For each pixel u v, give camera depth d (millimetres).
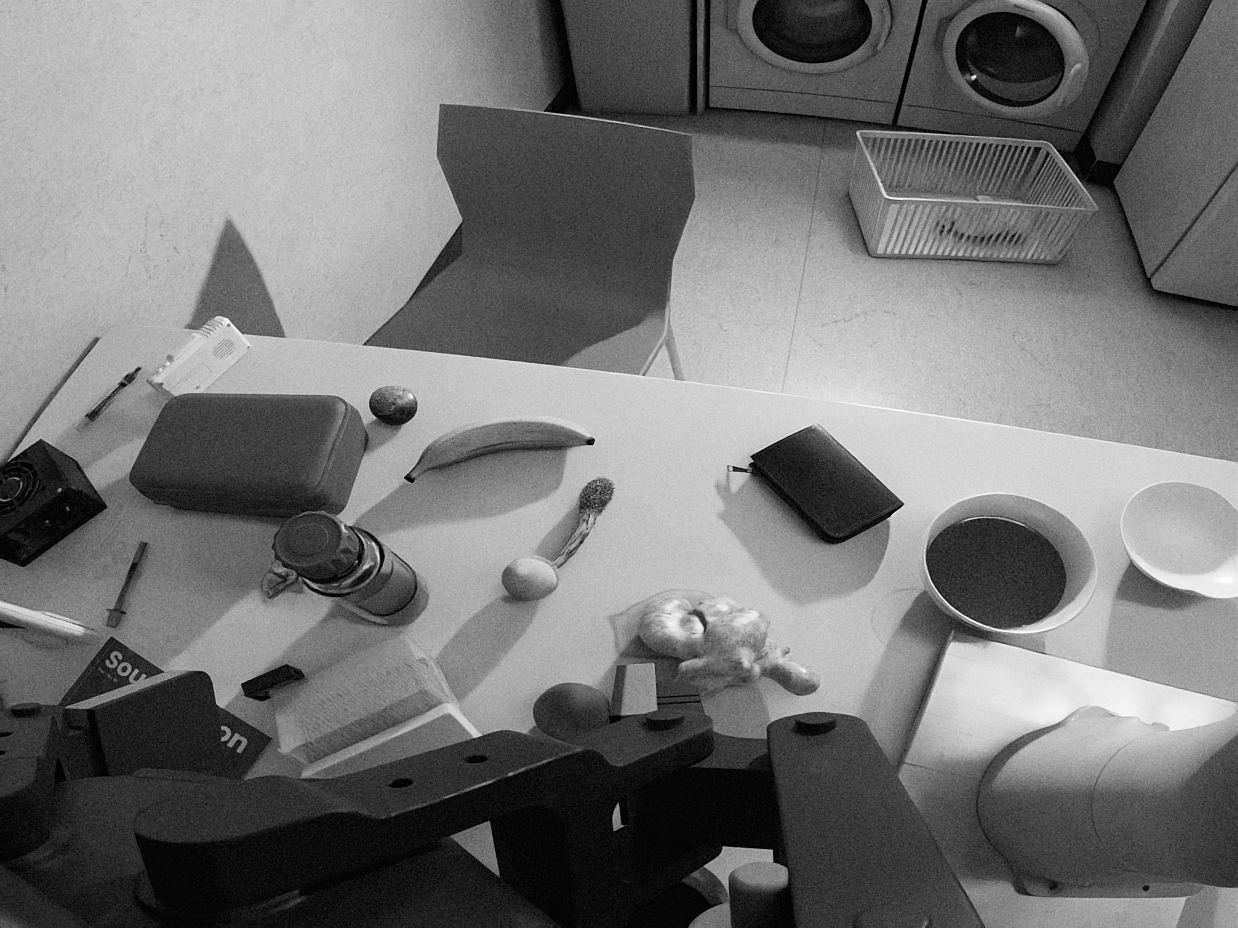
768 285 1772
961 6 1681
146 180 850
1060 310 1683
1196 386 1529
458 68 1567
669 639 527
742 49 2011
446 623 602
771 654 540
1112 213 1903
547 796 68
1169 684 520
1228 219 1369
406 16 1286
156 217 891
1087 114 1906
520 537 644
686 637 525
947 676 533
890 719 532
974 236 1700
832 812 59
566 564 627
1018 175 2016
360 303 1488
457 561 634
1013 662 534
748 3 1803
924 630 571
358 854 52
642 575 617
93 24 663
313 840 50
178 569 644
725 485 661
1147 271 1694
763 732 535
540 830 71
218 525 669
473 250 1201
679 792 85
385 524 659
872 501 614
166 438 643
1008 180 2001
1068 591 545
